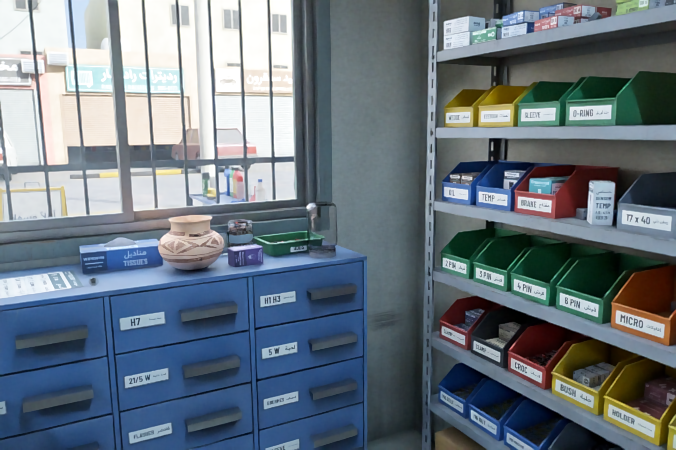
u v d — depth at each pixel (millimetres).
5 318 1359
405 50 2231
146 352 1532
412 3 2215
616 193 1557
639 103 1266
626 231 1231
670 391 1309
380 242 2308
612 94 1415
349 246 2240
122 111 1807
